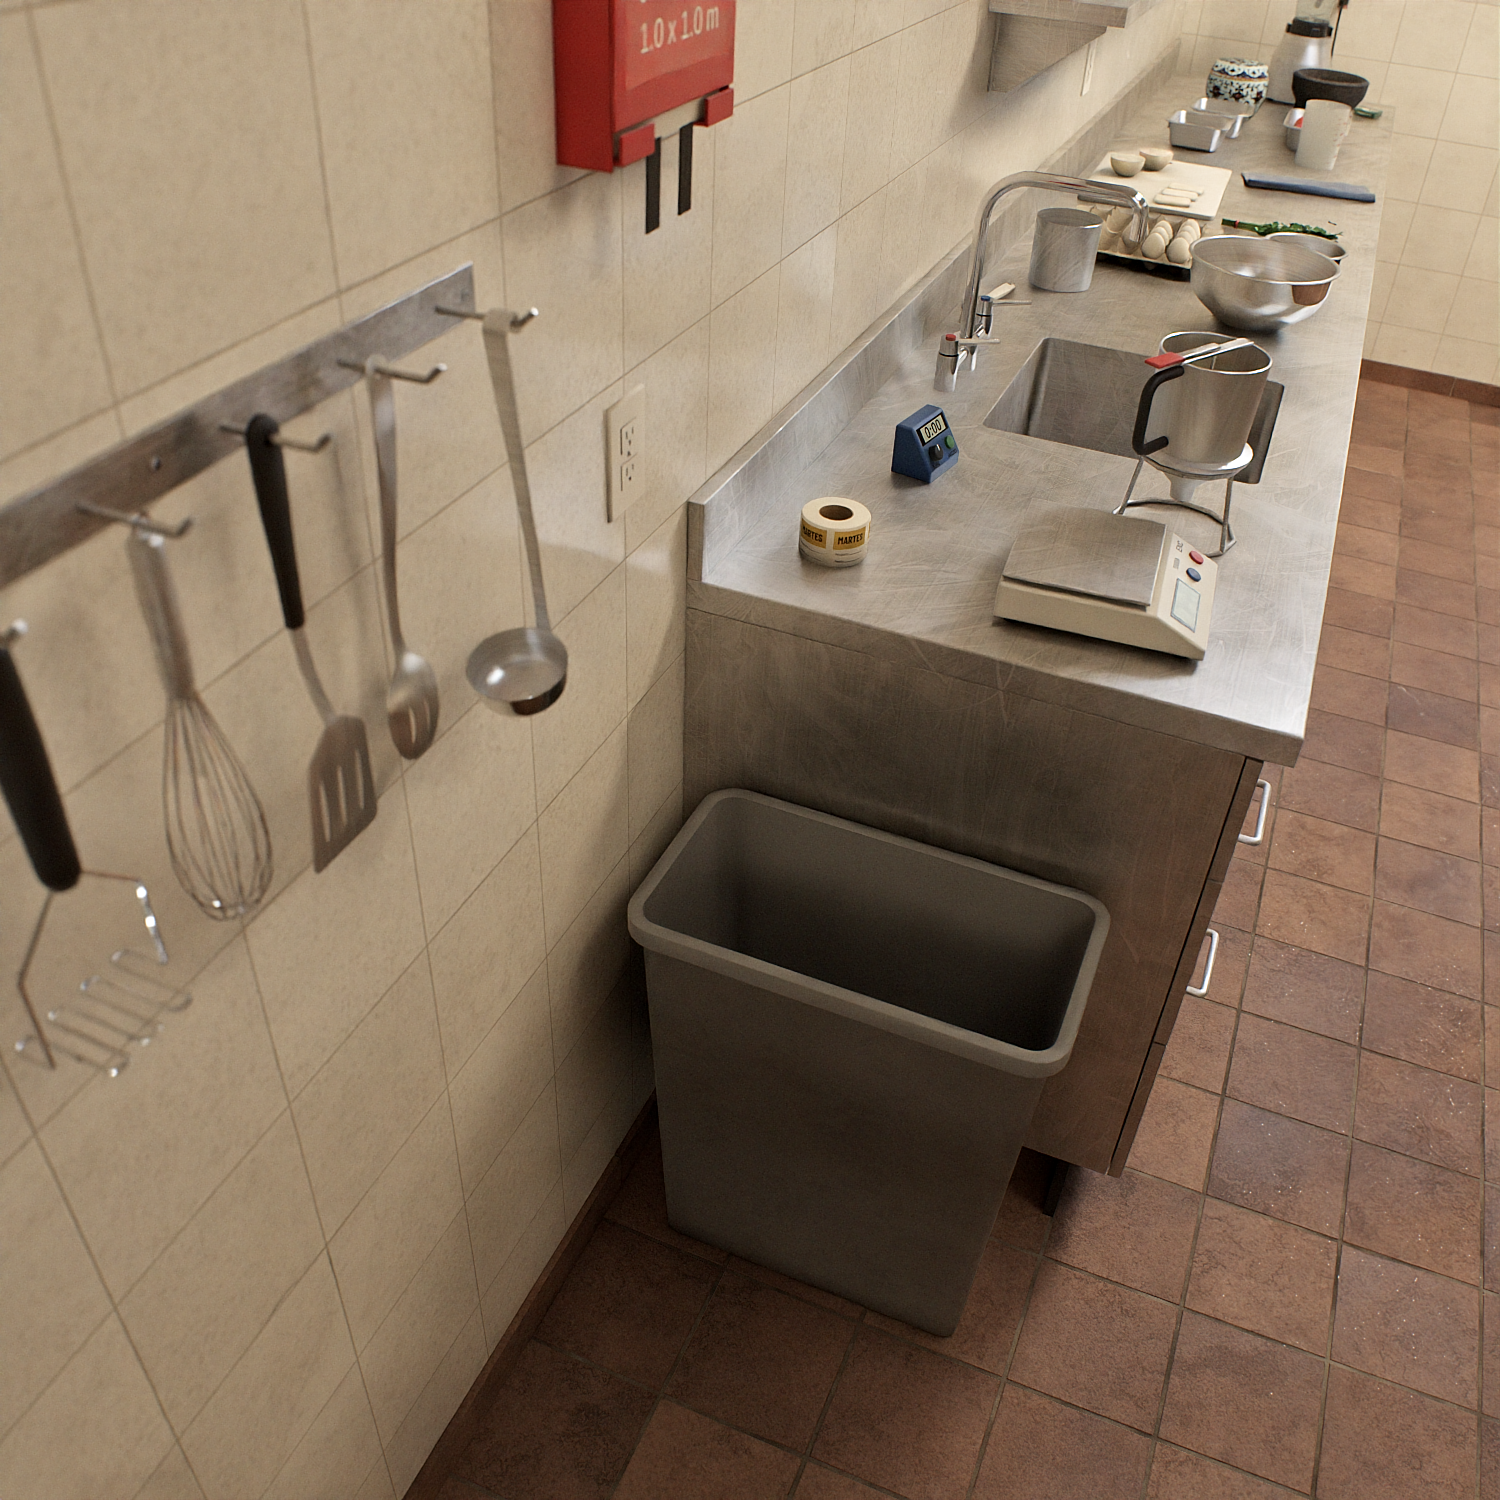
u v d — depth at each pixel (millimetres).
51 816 686
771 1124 1662
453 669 1159
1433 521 3820
